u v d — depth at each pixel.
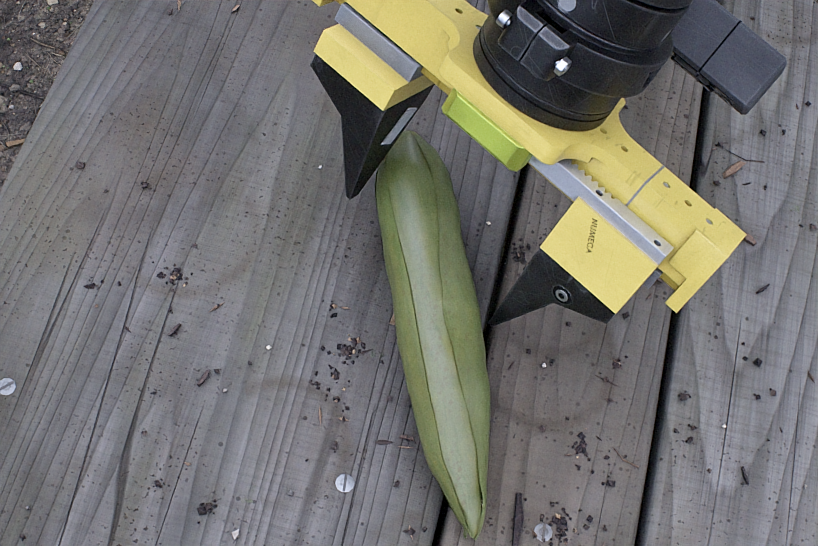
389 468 0.450
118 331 0.462
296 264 0.485
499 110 0.384
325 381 0.463
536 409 0.468
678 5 0.354
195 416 0.450
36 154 0.494
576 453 0.461
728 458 0.468
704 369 0.485
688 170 0.531
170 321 0.467
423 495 0.447
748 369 0.488
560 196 0.515
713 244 0.382
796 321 0.501
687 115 0.543
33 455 0.435
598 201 0.391
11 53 1.466
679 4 0.354
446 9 0.407
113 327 0.463
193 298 0.472
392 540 0.437
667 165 0.530
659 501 0.457
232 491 0.438
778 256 0.515
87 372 0.453
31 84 1.448
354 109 0.436
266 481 0.442
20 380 0.448
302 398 0.459
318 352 0.468
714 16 0.429
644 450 0.466
